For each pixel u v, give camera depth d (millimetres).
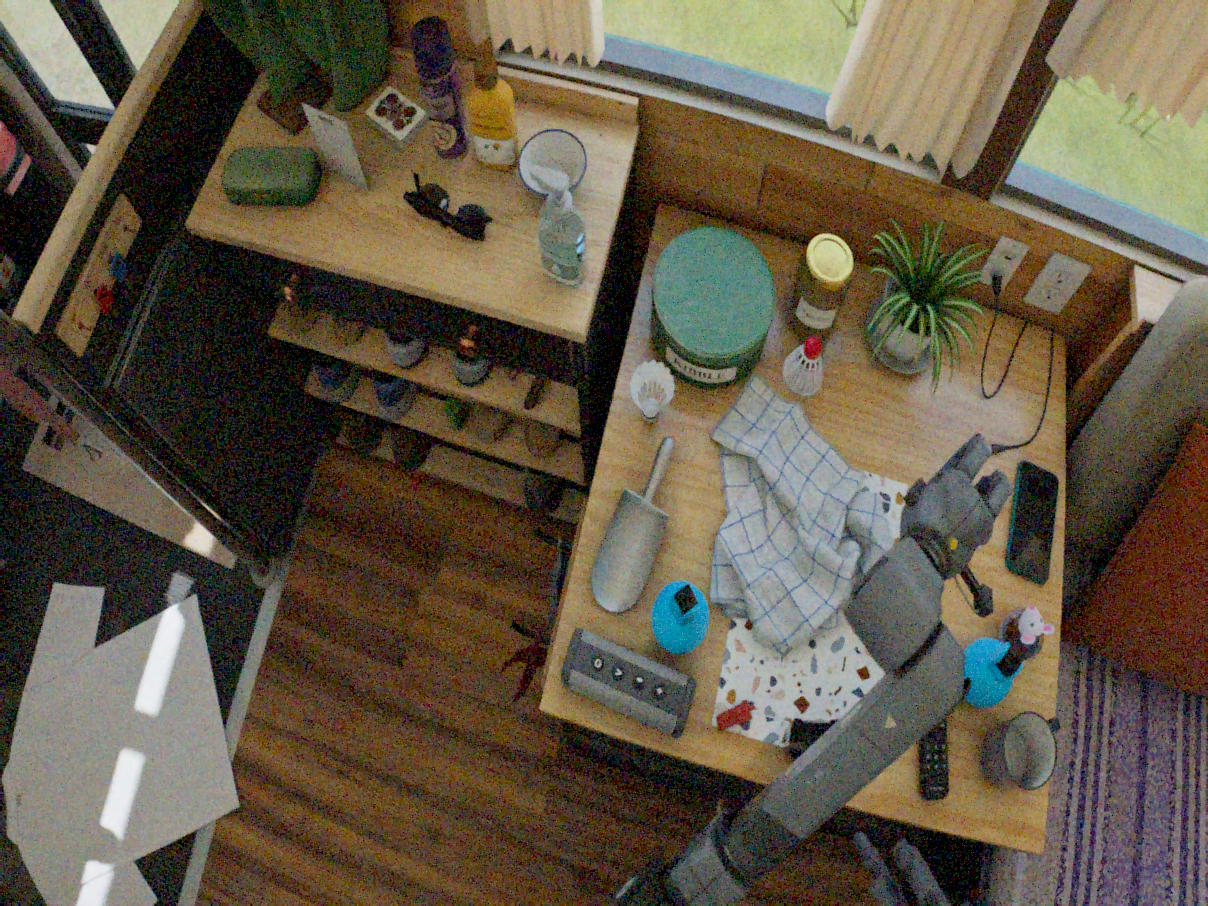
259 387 1469
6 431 1810
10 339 849
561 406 1321
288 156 1080
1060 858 1065
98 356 1030
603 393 1377
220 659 1625
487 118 1027
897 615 699
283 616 1659
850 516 1077
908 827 1294
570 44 1044
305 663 1626
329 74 1187
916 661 703
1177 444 963
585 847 1508
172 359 1173
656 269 1139
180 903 1445
